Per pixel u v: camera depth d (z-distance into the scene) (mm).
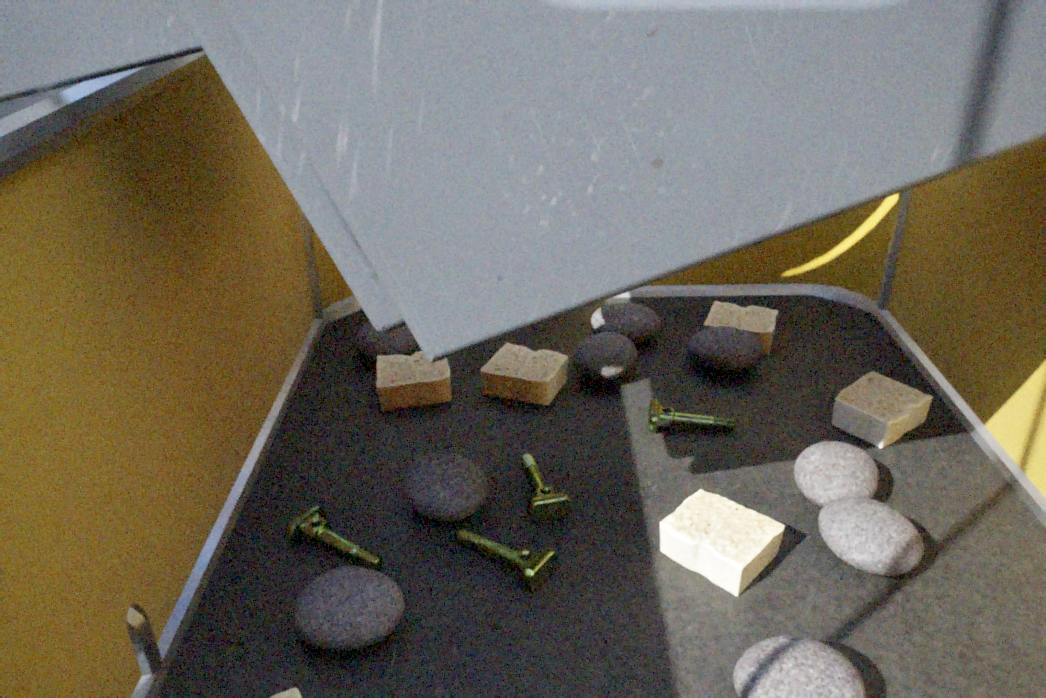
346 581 495
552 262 399
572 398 733
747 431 685
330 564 560
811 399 725
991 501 603
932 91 360
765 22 347
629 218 388
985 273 665
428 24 348
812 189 381
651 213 387
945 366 733
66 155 405
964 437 671
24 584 360
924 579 537
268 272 708
